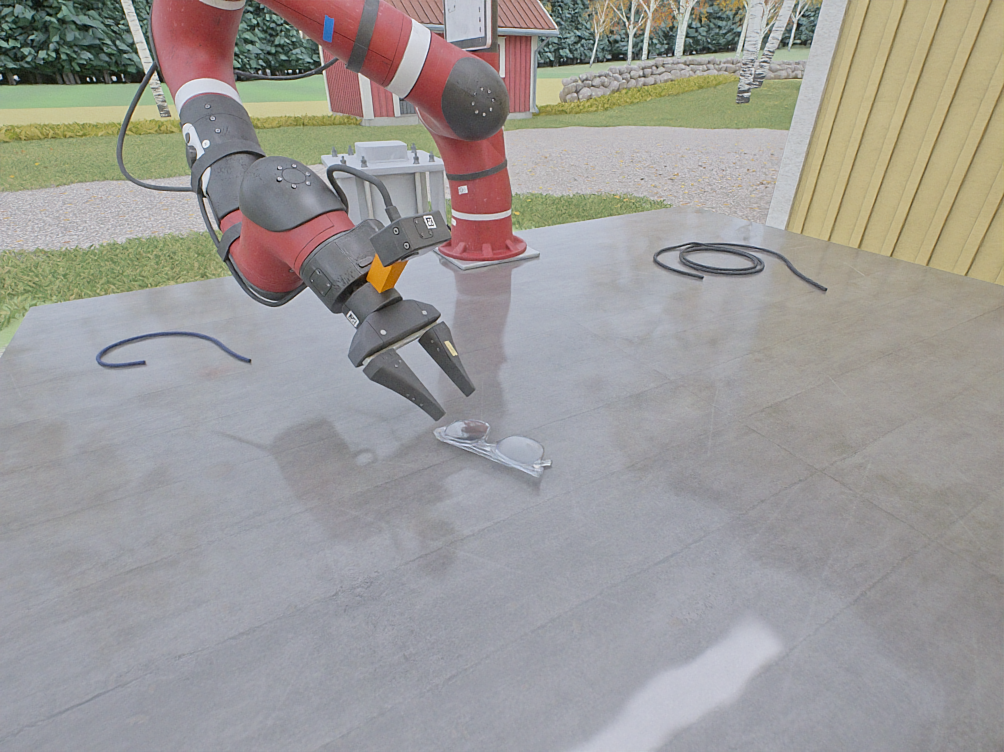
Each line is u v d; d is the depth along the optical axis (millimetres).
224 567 438
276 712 338
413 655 371
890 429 606
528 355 766
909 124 2315
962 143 2178
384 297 542
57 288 3090
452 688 351
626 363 744
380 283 535
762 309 913
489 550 453
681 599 411
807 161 2727
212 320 876
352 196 1917
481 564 440
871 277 1055
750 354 767
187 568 437
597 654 372
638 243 1267
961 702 343
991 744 322
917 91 2260
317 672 361
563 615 399
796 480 530
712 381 700
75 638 383
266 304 664
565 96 19062
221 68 735
